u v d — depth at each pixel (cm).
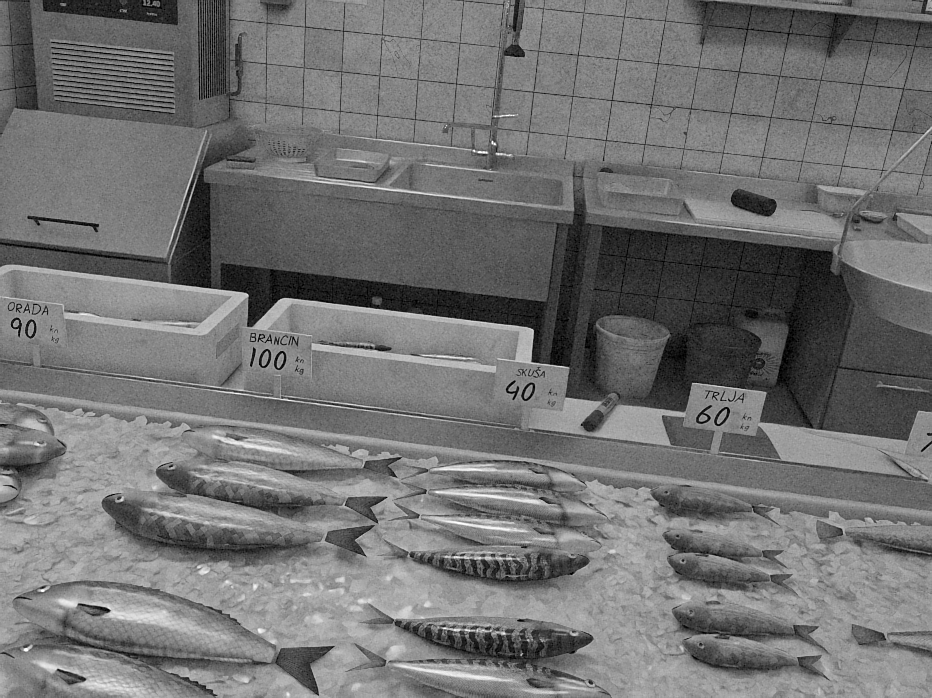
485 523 106.1
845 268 119.6
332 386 125.6
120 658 82.7
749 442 133.6
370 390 125.3
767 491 121.4
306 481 110.6
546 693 84.5
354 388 125.4
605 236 365.0
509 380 119.8
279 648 90.5
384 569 102.0
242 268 375.5
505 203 296.7
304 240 308.9
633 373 327.7
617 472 122.5
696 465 121.5
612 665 91.9
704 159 350.4
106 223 302.5
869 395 308.4
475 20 341.0
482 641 90.1
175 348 126.0
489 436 123.1
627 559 107.8
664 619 98.6
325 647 90.2
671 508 117.8
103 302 144.0
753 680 91.7
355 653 90.7
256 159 330.2
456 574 102.1
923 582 107.7
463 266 306.4
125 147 316.0
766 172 349.8
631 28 336.4
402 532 108.1
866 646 97.7
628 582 103.8
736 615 96.8
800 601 103.5
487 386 123.2
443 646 92.3
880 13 304.4
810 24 329.7
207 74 330.1
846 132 341.6
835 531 113.8
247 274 386.6
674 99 343.7
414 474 116.1
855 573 108.3
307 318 141.4
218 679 86.3
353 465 116.7
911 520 120.2
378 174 313.4
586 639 91.1
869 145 342.4
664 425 137.4
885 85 334.4
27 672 80.1
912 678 94.0
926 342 299.9
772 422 325.3
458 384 123.5
